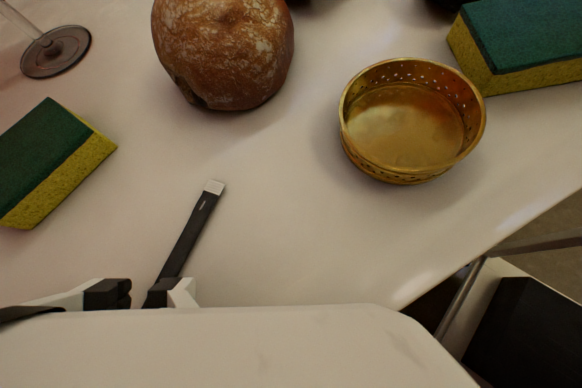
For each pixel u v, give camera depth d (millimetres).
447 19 181
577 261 848
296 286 128
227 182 157
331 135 159
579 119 139
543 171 131
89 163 171
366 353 52
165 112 188
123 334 56
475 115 131
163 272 134
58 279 149
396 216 134
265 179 154
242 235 143
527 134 140
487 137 143
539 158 134
